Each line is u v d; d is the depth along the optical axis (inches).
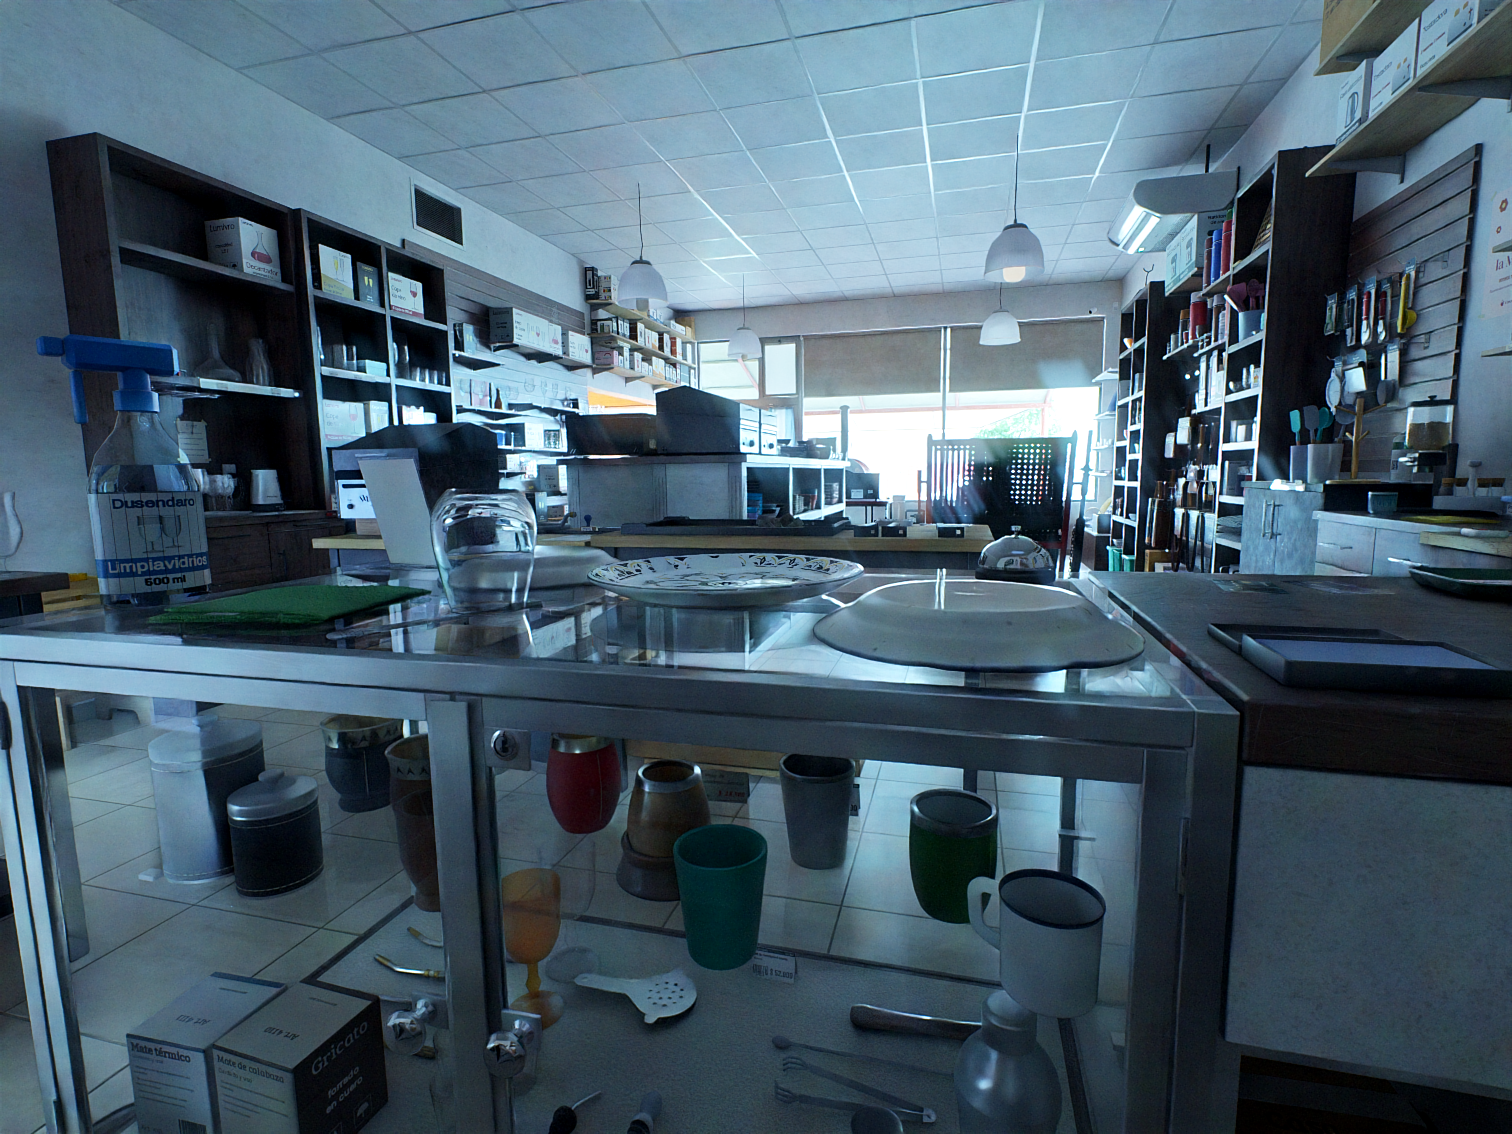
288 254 159.70
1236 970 16.69
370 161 195.39
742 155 205.09
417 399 210.42
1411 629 22.28
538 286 273.05
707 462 156.36
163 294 145.07
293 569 153.56
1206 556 218.08
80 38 131.34
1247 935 16.54
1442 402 102.29
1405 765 15.22
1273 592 28.95
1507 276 99.01
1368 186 134.13
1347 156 123.18
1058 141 199.15
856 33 148.78
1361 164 124.63
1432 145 115.79
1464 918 15.39
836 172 217.78
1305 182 140.42
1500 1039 15.49
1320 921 16.11
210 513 145.43
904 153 205.27
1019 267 195.97
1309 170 130.45
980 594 22.17
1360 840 15.72
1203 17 145.04
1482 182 104.31
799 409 395.59
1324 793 15.79
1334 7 123.13
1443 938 15.53
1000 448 172.66
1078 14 143.54
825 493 275.54
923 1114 30.76
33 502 126.11
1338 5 121.81
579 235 271.71
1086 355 354.55
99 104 134.42
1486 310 102.88
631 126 186.95
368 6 138.10
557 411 280.73
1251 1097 28.83
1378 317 123.87
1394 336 123.61
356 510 107.59
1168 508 227.10
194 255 150.72
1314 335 143.06
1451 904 15.42
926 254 301.53
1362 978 16.03
